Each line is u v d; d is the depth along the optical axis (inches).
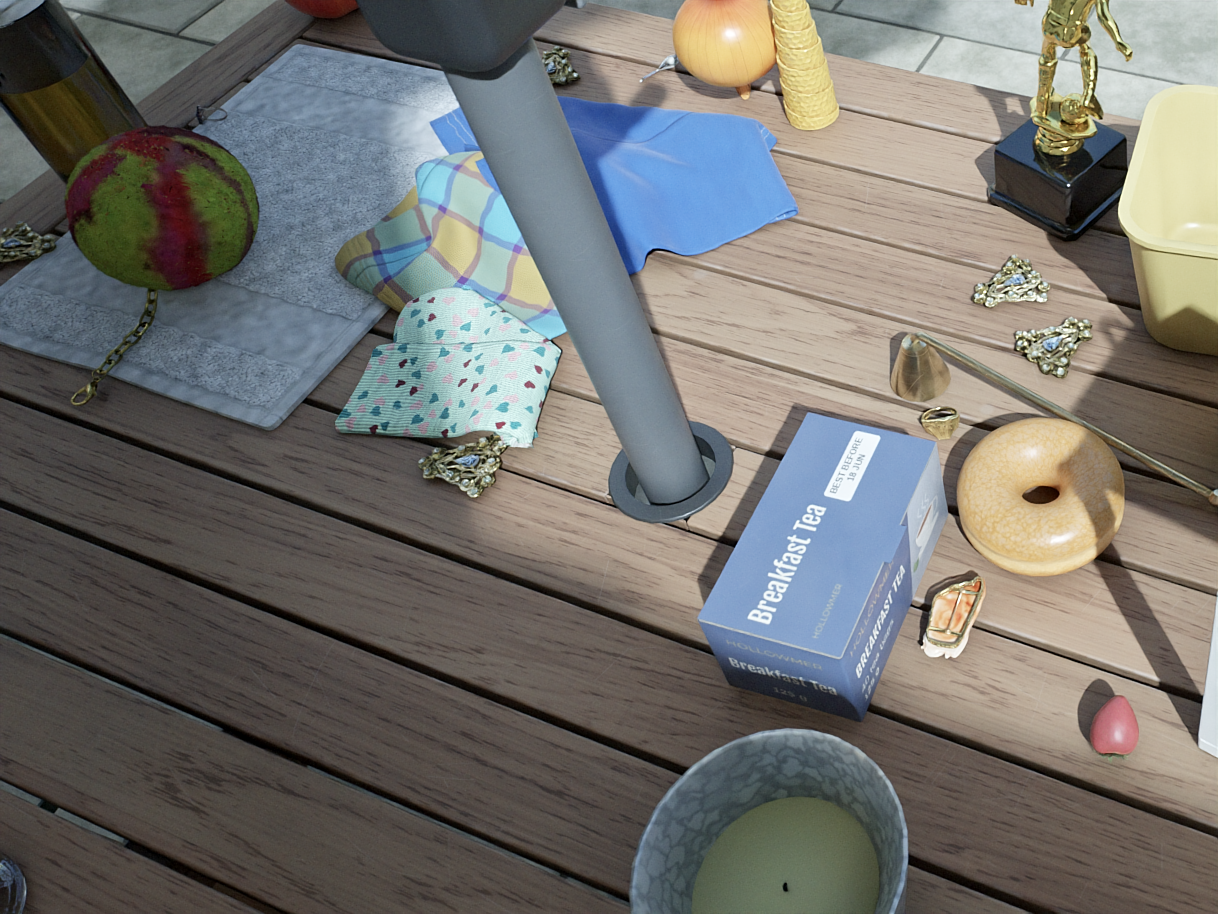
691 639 26.60
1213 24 89.52
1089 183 33.72
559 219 22.55
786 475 25.90
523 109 20.82
